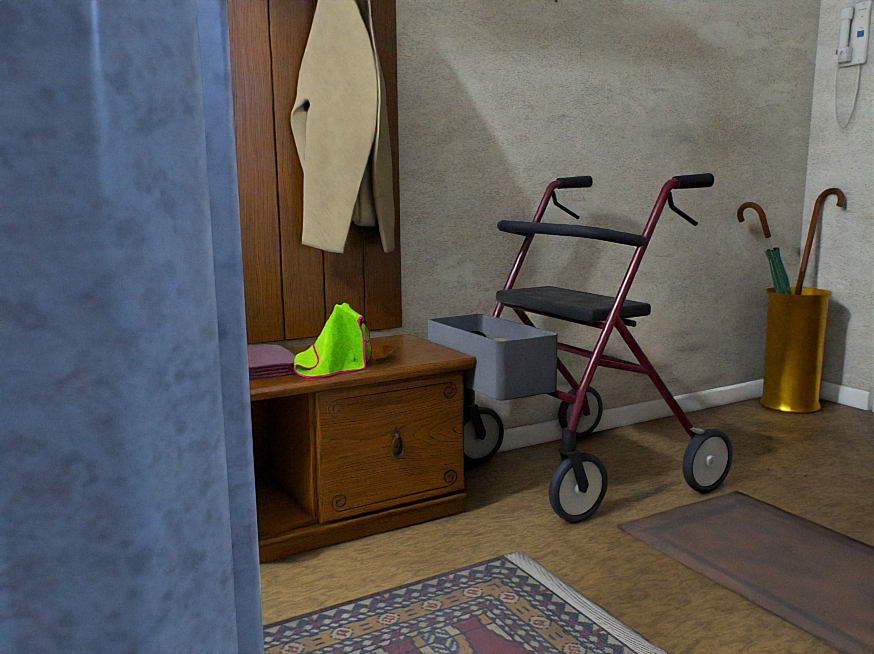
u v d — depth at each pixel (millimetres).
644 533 1958
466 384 2066
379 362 1962
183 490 93
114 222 82
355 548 1912
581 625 1561
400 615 1604
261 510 1950
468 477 2360
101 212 82
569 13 2455
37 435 84
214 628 99
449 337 2121
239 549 111
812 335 2908
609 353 2769
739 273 3037
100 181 81
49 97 78
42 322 82
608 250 2690
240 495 110
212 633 99
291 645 1505
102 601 89
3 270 80
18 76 78
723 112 2855
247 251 2055
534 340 1956
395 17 2155
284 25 2010
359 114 1991
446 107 2294
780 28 2930
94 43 79
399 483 1975
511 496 2215
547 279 2580
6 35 77
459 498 2083
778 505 2139
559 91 2483
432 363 1950
